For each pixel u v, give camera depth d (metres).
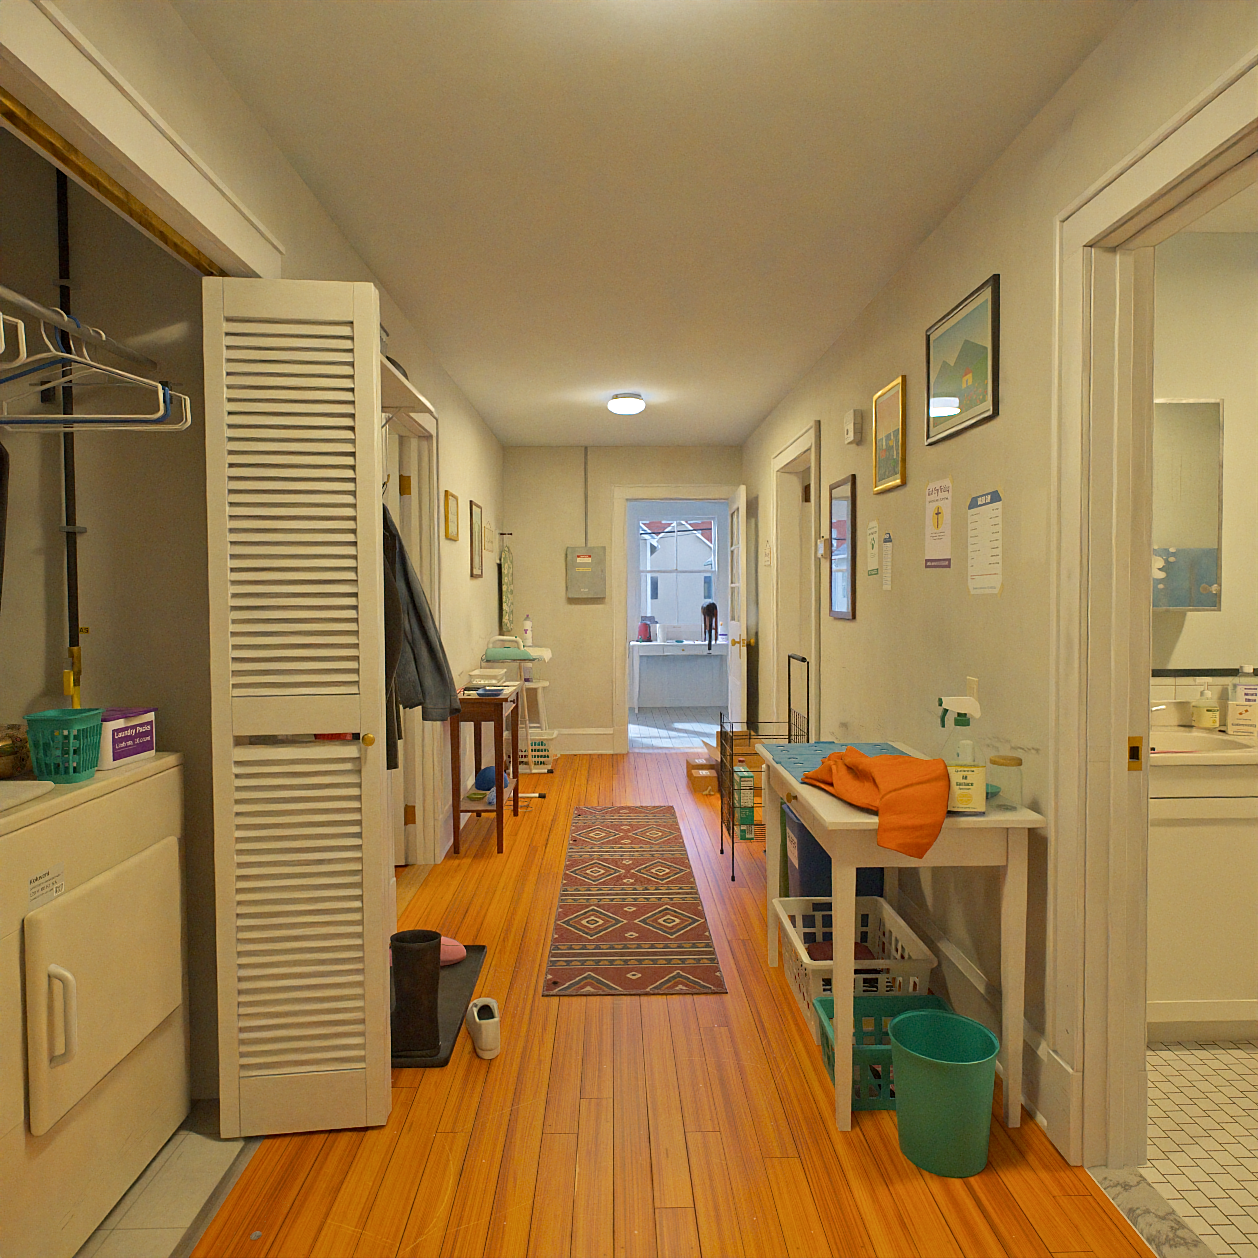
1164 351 2.784
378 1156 1.958
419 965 2.335
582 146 2.214
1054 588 1.957
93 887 1.642
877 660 3.358
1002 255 2.265
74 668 2.106
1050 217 2.018
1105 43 1.790
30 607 2.140
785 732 5.338
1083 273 1.846
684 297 3.356
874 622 3.393
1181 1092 2.186
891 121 2.105
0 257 2.113
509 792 4.575
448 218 2.634
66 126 1.376
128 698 2.152
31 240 2.113
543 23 1.734
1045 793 2.060
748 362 4.318
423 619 2.889
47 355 1.737
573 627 6.799
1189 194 1.596
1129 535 1.849
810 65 1.878
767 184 2.427
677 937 3.172
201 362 2.131
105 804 1.738
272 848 2.018
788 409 5.002
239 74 1.897
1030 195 2.113
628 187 2.440
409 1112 2.123
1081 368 1.852
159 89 1.625
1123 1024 1.882
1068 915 1.926
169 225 1.747
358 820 2.040
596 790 5.553
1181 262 2.777
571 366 4.372
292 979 2.025
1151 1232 1.704
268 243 2.089
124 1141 1.796
